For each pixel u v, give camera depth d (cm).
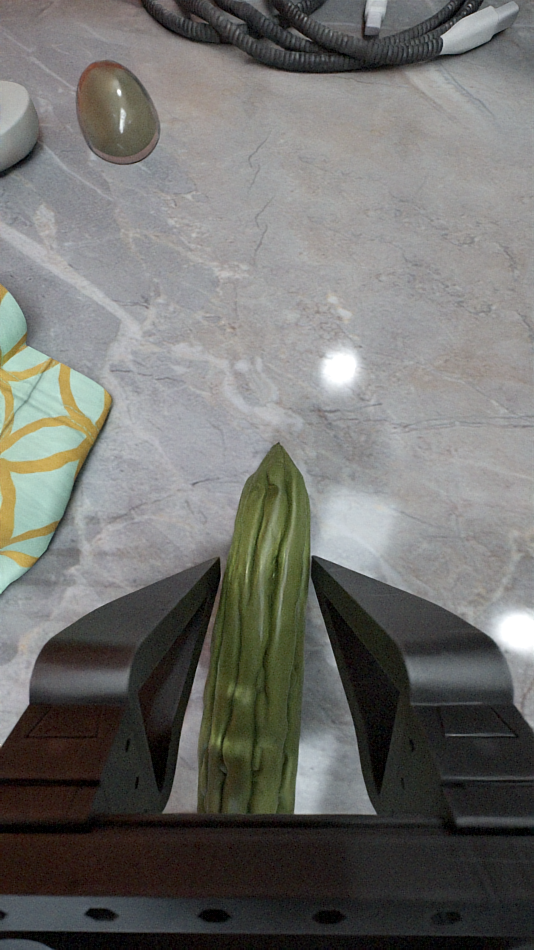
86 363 18.1
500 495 15.9
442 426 16.6
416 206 19.0
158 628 7.9
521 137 19.5
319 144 20.0
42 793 5.3
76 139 20.8
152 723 9.1
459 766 5.4
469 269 18.1
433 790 5.6
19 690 15.2
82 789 5.3
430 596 15.2
